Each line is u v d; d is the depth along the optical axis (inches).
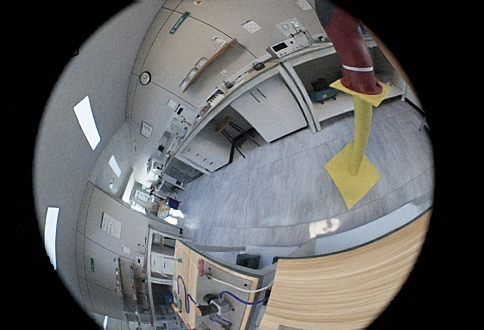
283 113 37.55
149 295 19.99
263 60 28.15
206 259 10.70
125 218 51.12
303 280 3.76
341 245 11.52
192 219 83.43
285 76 20.57
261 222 41.54
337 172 25.02
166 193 188.37
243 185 58.94
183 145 58.19
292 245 27.69
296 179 38.41
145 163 136.23
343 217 18.31
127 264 32.10
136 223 58.28
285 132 46.25
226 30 12.78
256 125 46.26
